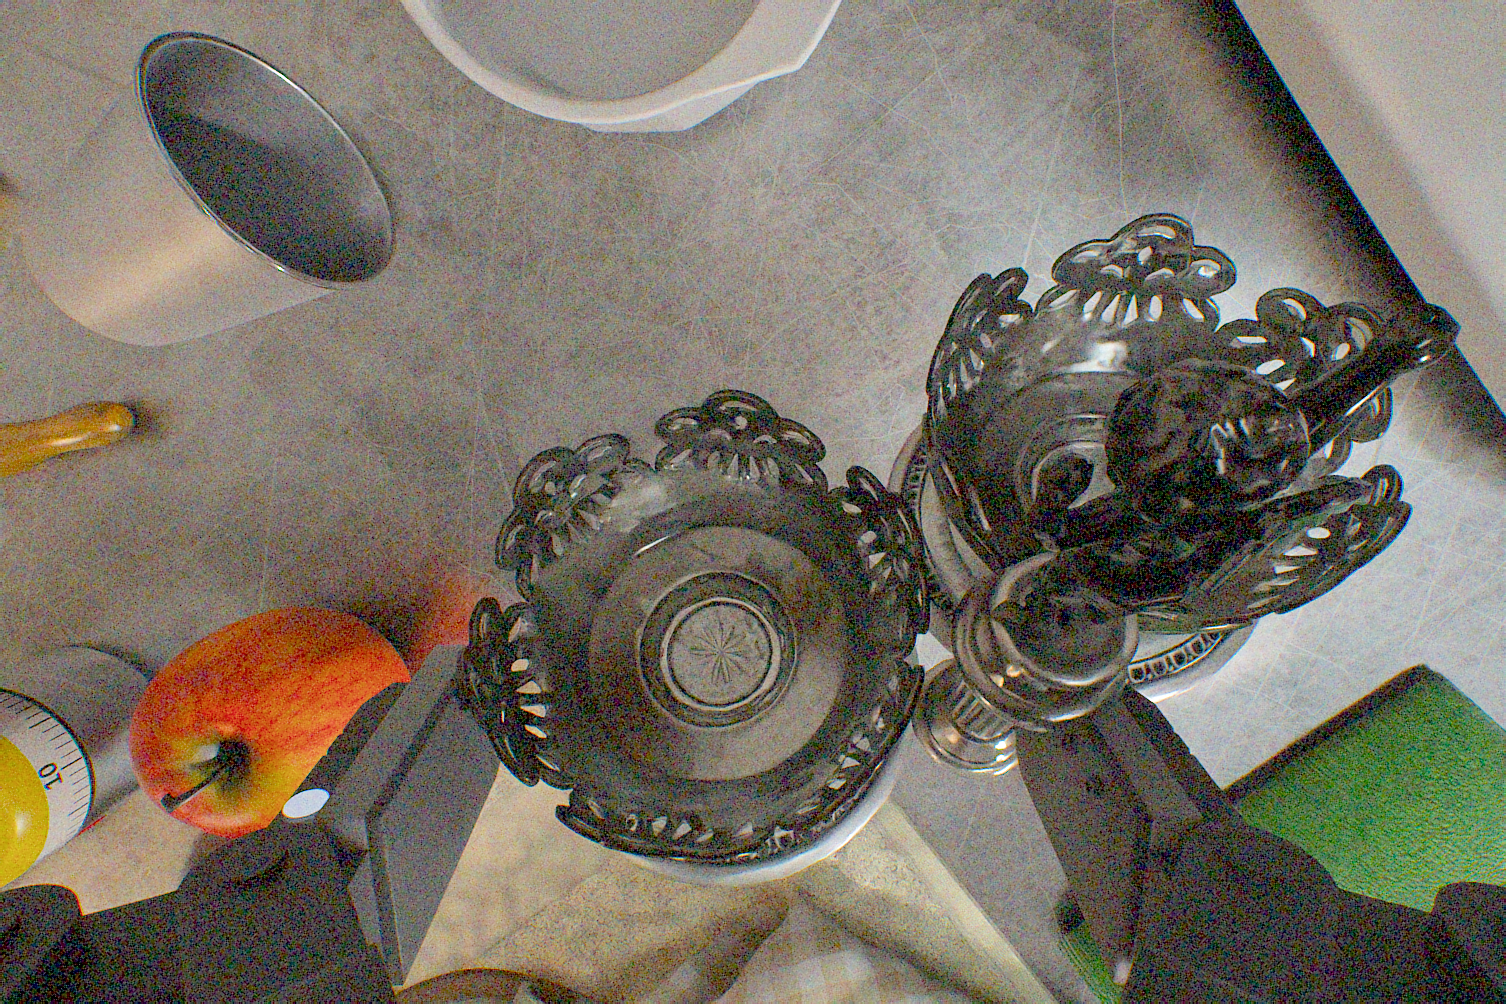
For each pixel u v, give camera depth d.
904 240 0.269
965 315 0.141
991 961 0.316
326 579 0.317
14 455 0.301
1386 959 0.083
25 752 0.286
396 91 0.277
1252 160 0.254
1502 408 0.242
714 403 0.130
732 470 0.291
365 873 0.093
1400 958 0.083
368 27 0.274
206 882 0.083
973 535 0.126
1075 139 0.258
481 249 0.285
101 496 0.320
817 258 0.273
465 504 0.305
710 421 0.135
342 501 0.310
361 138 0.282
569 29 0.257
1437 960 0.081
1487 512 0.268
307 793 0.101
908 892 0.314
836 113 0.263
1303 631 0.282
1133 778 0.098
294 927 0.078
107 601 0.329
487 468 0.301
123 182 0.227
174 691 0.265
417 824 0.102
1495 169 0.205
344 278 0.273
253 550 0.318
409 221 0.286
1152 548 0.065
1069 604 0.081
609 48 0.256
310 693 0.267
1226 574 0.057
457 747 0.114
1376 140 0.214
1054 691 0.099
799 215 0.271
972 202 0.265
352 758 0.107
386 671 0.292
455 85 0.275
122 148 0.225
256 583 0.321
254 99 0.265
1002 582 0.096
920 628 0.121
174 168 0.218
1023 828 0.308
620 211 0.277
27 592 0.331
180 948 0.077
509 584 0.310
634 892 0.327
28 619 0.334
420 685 0.114
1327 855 0.275
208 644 0.275
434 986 0.341
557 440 0.296
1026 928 0.316
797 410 0.284
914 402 0.279
